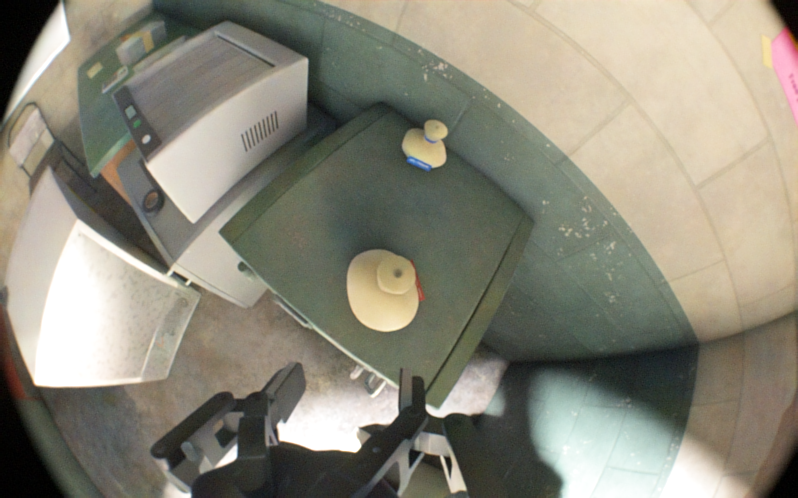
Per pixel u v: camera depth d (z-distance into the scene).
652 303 0.506
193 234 0.477
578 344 0.852
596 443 0.567
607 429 0.572
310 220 0.411
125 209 0.924
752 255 0.224
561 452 0.656
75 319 0.249
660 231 0.384
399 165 0.504
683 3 0.102
